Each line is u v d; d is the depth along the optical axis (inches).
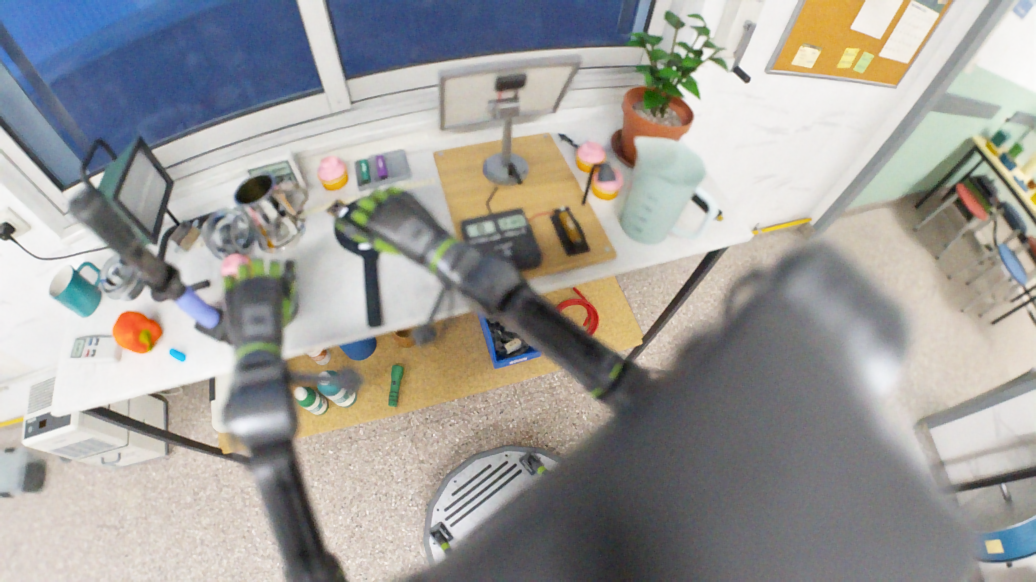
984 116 55.38
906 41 33.21
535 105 27.57
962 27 30.33
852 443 4.16
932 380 59.77
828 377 4.62
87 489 42.02
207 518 44.01
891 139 49.31
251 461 12.79
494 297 19.14
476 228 25.67
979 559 3.15
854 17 29.59
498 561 3.54
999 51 36.98
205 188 27.83
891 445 4.13
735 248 72.29
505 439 53.53
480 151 31.38
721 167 49.62
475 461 42.76
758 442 4.19
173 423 50.00
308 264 26.05
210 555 41.50
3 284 23.37
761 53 33.35
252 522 44.82
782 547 3.57
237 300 16.28
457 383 46.83
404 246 19.96
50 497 39.58
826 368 4.69
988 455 38.82
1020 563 30.08
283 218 25.06
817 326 6.15
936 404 57.12
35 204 20.90
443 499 40.50
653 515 3.79
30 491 38.33
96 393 19.93
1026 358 63.37
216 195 29.39
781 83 37.77
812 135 48.32
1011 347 64.89
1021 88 49.31
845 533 3.59
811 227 72.48
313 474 49.16
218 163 28.05
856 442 4.17
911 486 3.82
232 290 16.63
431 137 33.09
